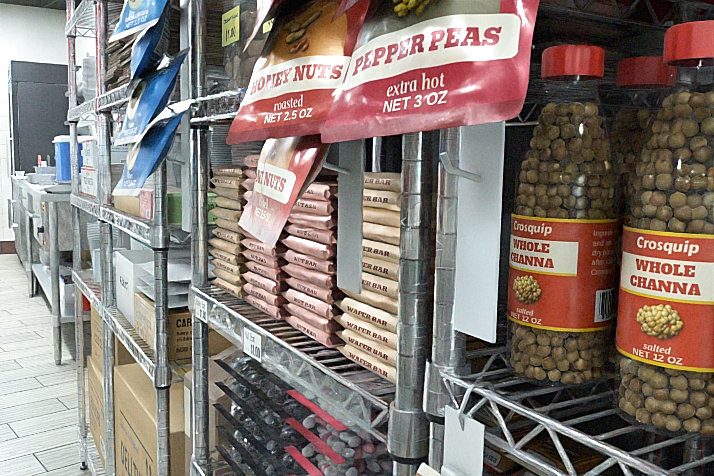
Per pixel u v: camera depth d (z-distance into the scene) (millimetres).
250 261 879
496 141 387
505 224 935
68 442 2568
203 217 1004
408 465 525
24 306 4845
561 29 650
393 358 575
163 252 1226
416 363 517
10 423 2736
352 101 370
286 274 796
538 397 892
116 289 1722
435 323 479
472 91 315
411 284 509
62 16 7368
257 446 888
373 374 809
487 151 394
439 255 471
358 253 531
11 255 7261
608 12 673
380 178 580
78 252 2263
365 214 607
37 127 6403
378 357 599
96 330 2112
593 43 672
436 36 328
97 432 2107
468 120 310
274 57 489
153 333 1346
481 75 313
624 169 459
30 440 2578
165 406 1258
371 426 556
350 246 542
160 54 909
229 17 920
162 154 876
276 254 783
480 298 404
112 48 1574
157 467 1278
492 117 301
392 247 572
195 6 965
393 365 581
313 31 468
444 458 444
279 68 483
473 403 545
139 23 867
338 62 452
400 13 349
